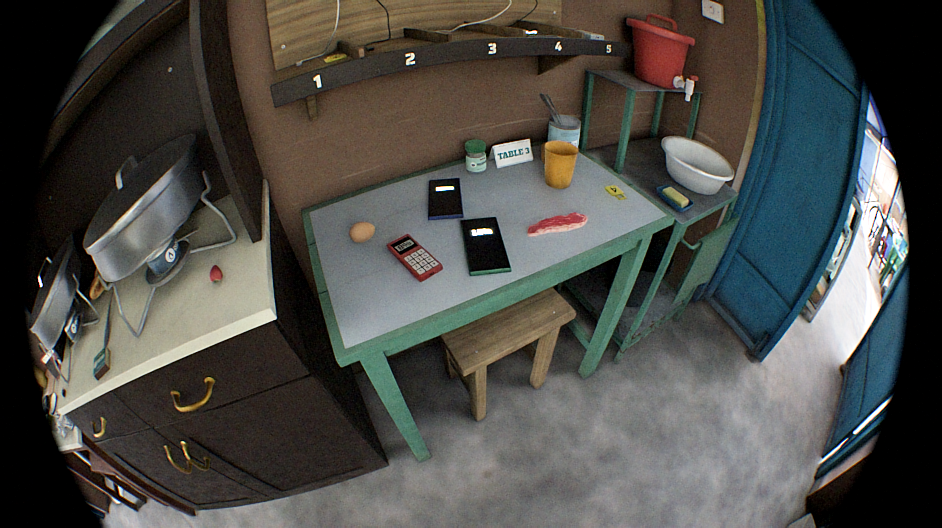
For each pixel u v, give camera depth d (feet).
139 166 1.141
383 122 2.535
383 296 1.982
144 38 0.704
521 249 2.208
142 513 1.981
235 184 1.475
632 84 2.669
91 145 1.012
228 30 1.423
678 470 3.150
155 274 1.442
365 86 2.270
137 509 1.966
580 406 3.952
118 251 0.940
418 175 2.893
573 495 3.178
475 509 3.156
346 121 2.386
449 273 2.087
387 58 1.486
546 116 3.170
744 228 3.764
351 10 1.773
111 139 1.191
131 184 1.008
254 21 1.496
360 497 3.234
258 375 1.655
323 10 1.678
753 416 3.367
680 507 2.788
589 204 2.533
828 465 1.668
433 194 2.614
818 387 3.206
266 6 1.436
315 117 2.180
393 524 3.022
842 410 2.312
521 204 2.544
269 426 2.028
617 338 4.141
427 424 3.900
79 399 0.800
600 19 2.592
